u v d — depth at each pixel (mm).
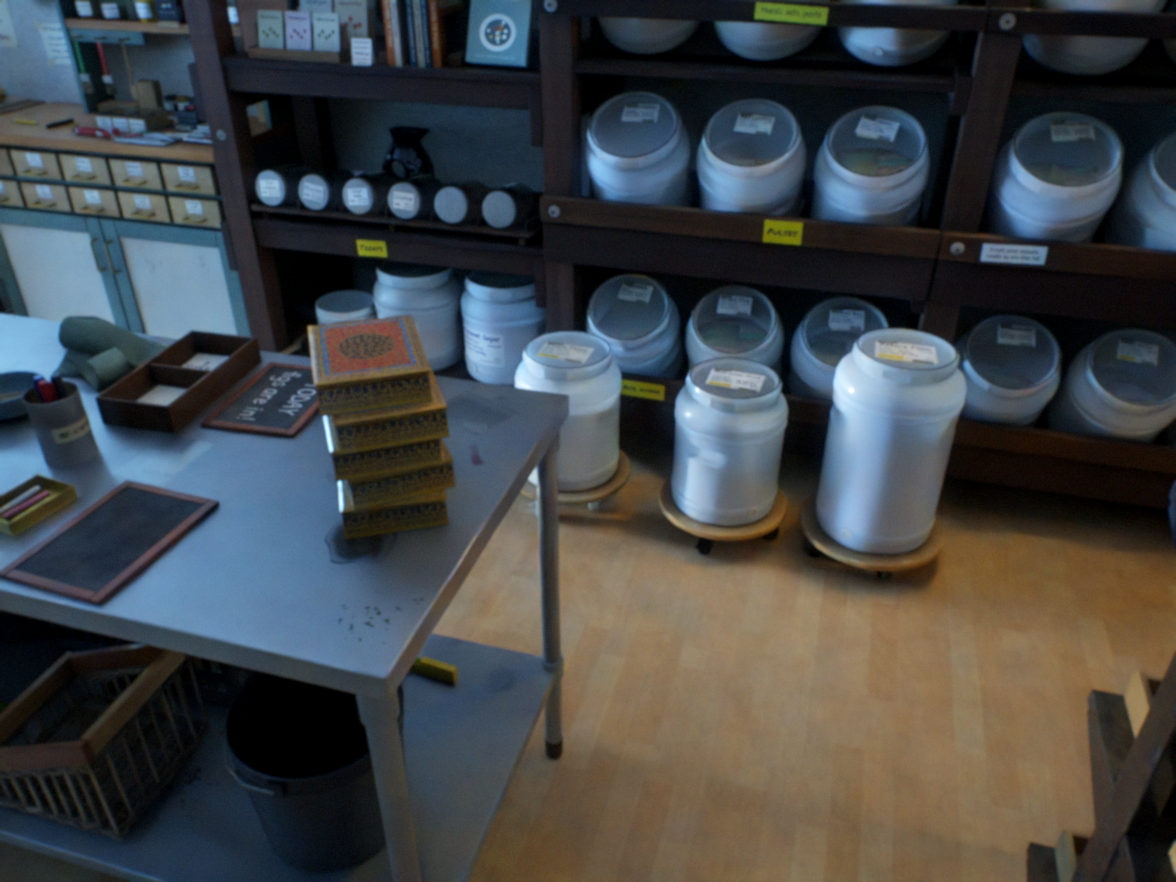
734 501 2569
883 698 2215
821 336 2894
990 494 2942
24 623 1953
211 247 3222
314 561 1225
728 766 2046
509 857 1857
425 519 1281
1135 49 2183
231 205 2995
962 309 3083
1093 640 2383
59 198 3294
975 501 2909
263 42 2757
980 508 2877
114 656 1714
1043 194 2255
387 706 1102
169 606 1150
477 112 3212
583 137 3151
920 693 2229
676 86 2982
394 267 3192
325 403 1159
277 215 3040
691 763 2053
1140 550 2699
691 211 2543
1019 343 2576
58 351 1760
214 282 3295
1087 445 2558
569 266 2766
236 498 1348
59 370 1677
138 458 1440
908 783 2008
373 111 3319
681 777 2021
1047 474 2650
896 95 2814
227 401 1578
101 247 3351
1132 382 2695
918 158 2335
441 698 1843
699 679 2266
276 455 1447
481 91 2585
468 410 1569
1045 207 2270
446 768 1699
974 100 2240
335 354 1208
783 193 2491
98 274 3429
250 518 1306
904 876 1822
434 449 1236
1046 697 2218
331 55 2677
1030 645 2367
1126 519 2829
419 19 2557
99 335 1646
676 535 2758
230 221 3028
